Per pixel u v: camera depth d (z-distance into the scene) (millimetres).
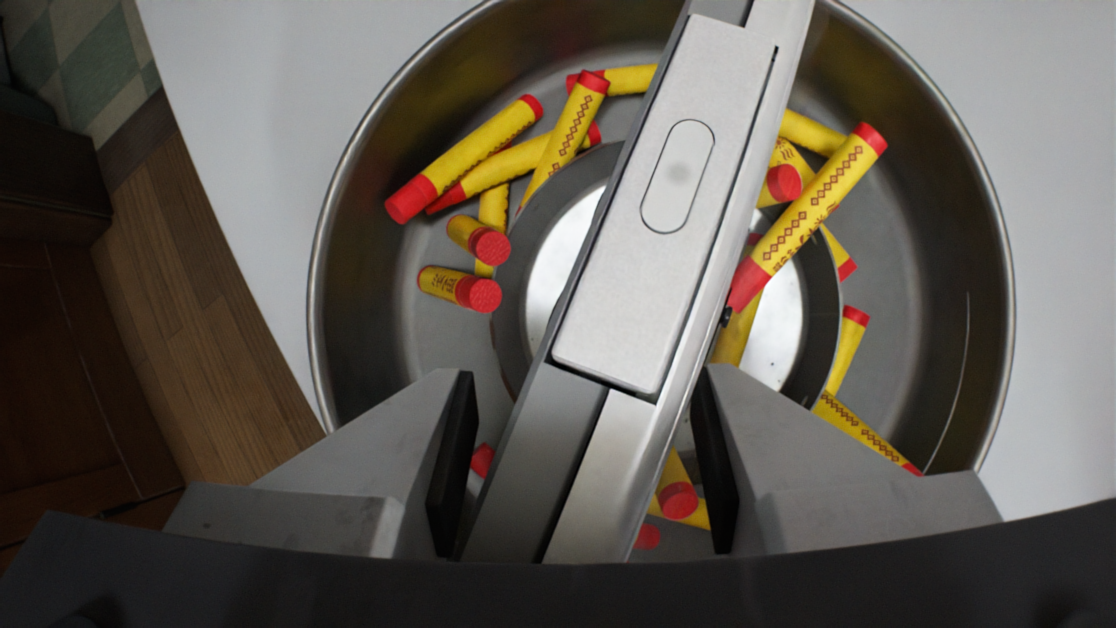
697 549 304
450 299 264
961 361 241
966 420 224
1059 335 284
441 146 297
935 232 261
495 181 293
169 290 1131
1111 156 280
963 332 242
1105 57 279
